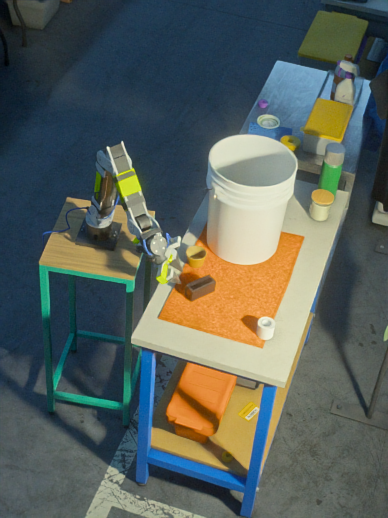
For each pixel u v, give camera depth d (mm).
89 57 5928
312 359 4152
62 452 3692
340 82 3862
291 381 3796
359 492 3651
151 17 6373
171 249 3157
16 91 5580
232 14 6491
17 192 4874
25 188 4904
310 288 3257
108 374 4005
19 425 3774
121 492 3575
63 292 4353
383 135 3678
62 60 5878
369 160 5310
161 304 3147
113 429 3792
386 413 3953
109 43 6075
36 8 5997
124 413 3735
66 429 3776
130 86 5709
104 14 6358
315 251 3404
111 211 3268
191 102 5625
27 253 4533
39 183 4943
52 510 3496
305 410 3935
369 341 4258
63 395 3736
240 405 3650
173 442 3497
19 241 4594
